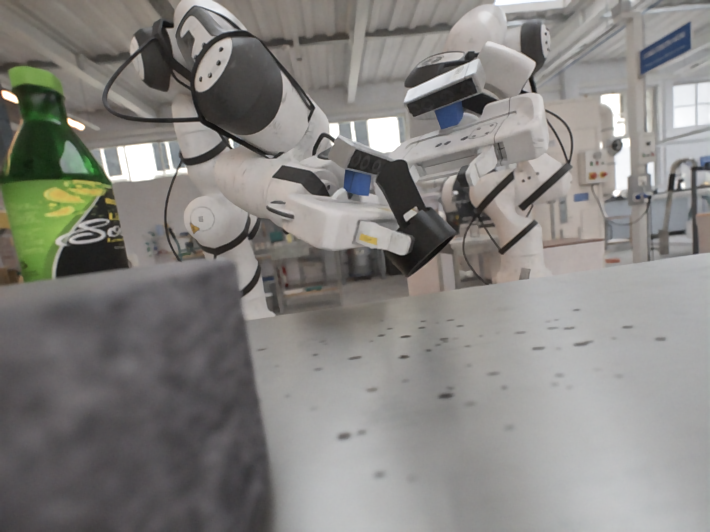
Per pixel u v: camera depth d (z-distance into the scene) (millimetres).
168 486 59
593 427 115
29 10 3270
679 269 323
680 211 6098
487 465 104
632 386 136
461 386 155
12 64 4086
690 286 263
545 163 786
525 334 208
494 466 103
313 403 157
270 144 374
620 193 6591
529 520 84
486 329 226
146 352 57
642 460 98
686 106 6653
